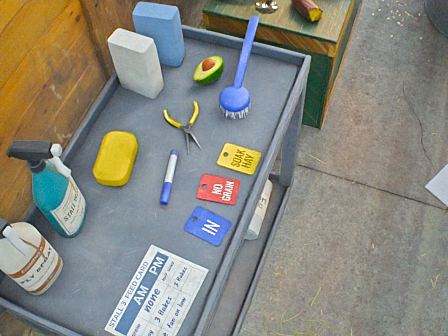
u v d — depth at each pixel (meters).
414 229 1.902
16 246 0.817
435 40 2.415
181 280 1.007
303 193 2.004
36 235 0.903
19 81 1.351
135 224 1.077
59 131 1.627
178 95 1.254
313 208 1.968
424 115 2.178
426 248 1.860
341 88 2.271
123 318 0.971
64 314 0.980
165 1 2.096
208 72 1.229
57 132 1.617
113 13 1.686
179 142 1.181
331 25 1.713
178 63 1.294
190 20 2.433
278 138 1.134
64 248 1.054
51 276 0.994
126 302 0.987
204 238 1.051
